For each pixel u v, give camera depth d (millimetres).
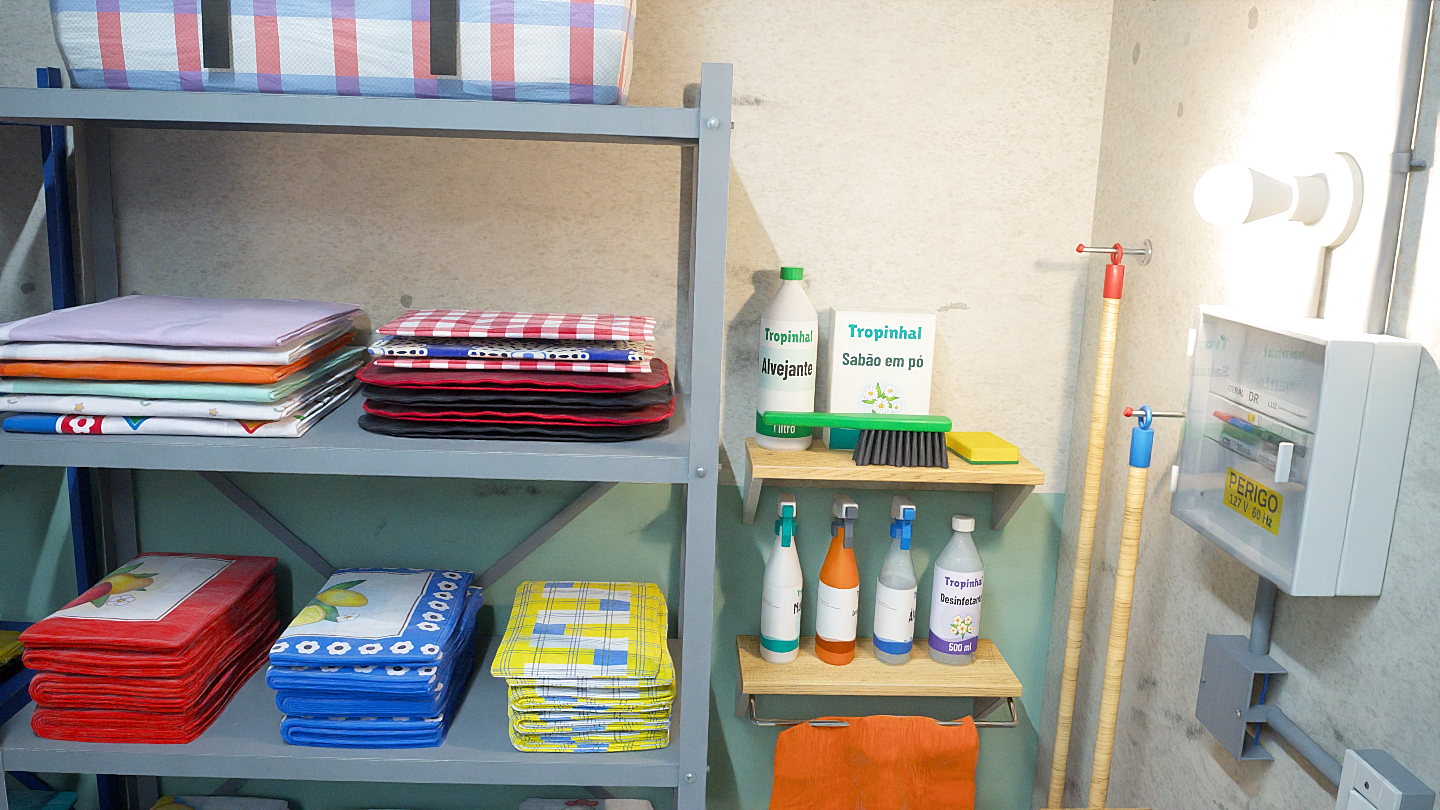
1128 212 1576
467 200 1665
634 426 1438
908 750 1616
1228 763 1248
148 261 1663
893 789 1620
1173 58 1440
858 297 1720
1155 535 1461
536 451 1330
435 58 1278
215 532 1754
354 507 1755
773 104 1654
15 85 1601
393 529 1765
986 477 1600
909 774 1625
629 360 1413
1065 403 1768
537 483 1759
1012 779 1903
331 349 1541
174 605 1471
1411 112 942
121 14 1267
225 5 1256
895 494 1788
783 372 1641
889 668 1717
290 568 1771
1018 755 1894
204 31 1261
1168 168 1449
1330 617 1064
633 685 1409
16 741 1388
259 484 1741
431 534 1769
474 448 1333
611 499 1770
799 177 1678
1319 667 1079
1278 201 1054
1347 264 1052
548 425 1407
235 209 1652
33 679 1379
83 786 1835
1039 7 1641
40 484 1726
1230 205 1045
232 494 1724
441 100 1234
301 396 1398
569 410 1403
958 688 1667
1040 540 1815
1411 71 936
